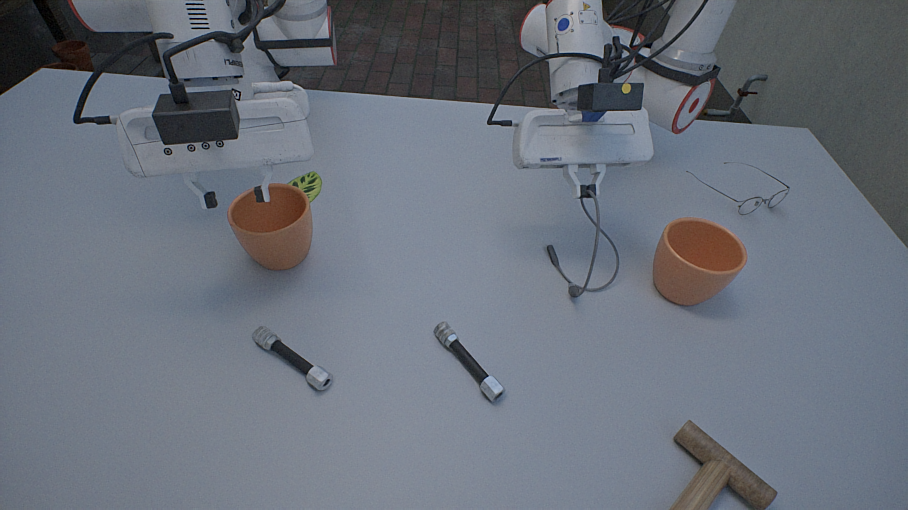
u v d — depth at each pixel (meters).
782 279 0.794
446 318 0.708
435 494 0.538
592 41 0.642
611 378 0.650
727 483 0.549
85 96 0.487
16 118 1.021
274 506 0.522
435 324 0.699
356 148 1.002
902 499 0.558
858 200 0.953
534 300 0.739
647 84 0.878
